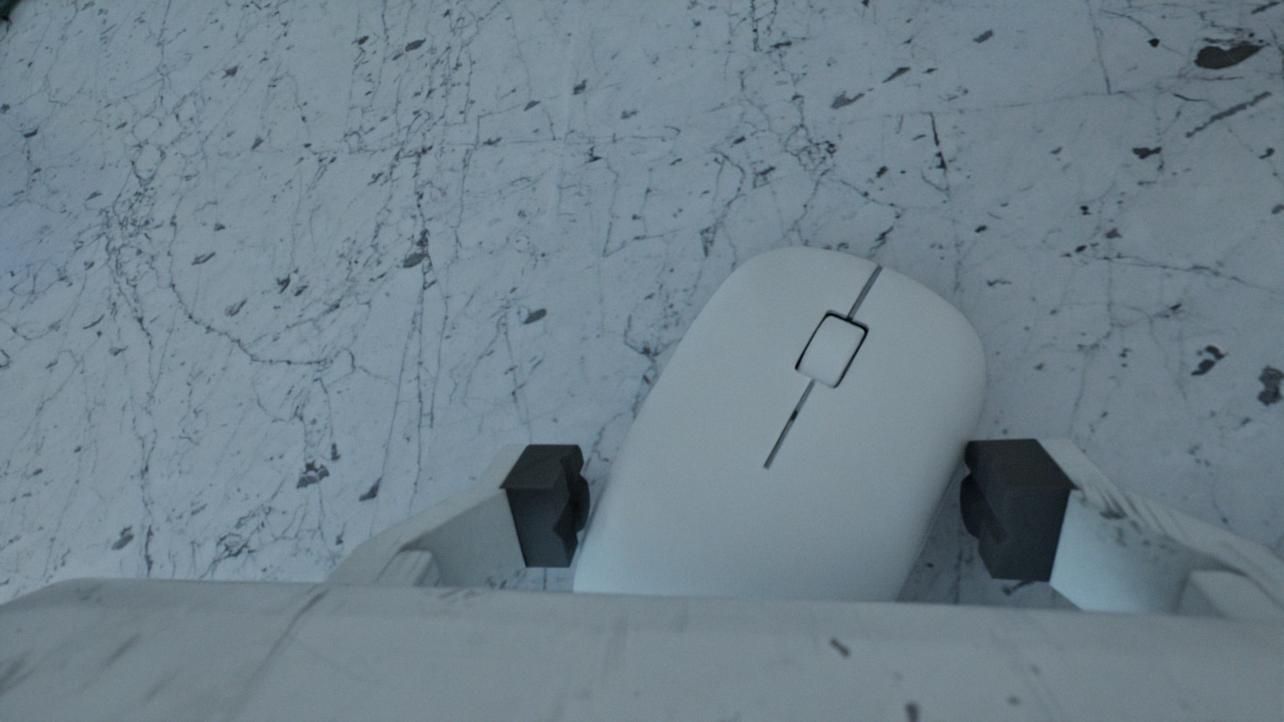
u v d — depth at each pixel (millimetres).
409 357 148
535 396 139
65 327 174
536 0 176
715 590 89
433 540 90
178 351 164
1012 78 138
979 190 132
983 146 135
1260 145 123
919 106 141
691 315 137
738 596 88
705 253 141
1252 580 65
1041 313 122
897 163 138
